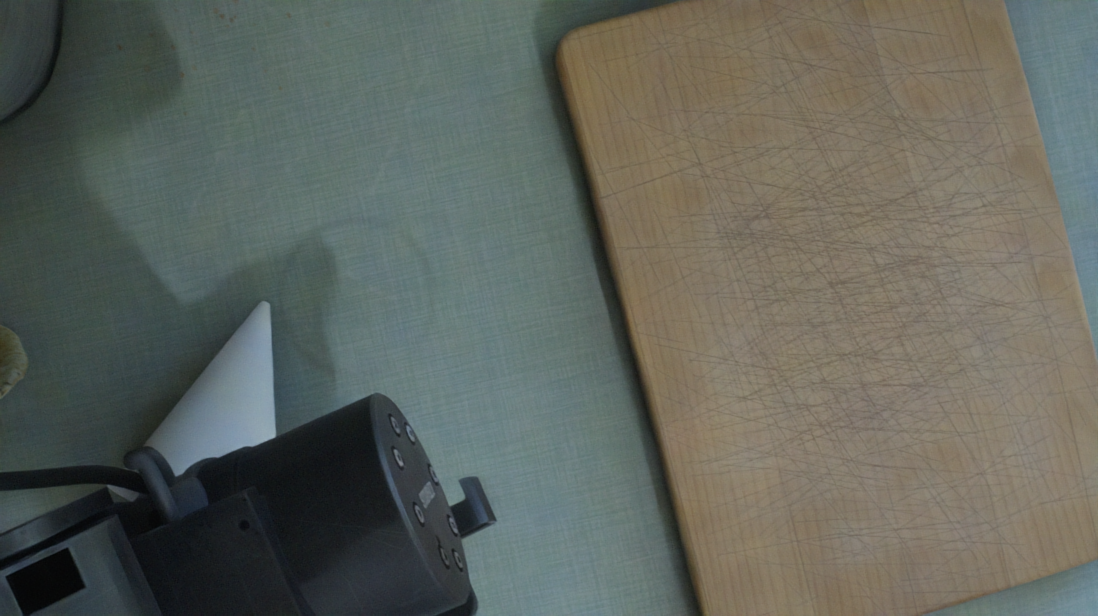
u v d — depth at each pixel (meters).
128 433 0.565
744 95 0.547
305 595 0.343
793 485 0.547
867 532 0.547
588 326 0.565
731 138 0.547
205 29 0.565
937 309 0.547
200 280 0.565
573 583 0.565
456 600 0.357
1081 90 0.565
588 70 0.547
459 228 0.565
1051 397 0.547
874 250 0.547
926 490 0.547
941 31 0.547
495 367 0.565
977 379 0.547
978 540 0.547
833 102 0.547
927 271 0.547
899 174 0.547
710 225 0.547
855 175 0.547
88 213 0.565
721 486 0.547
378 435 0.349
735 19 0.547
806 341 0.547
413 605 0.351
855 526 0.547
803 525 0.547
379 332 0.565
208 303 0.565
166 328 0.565
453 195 0.565
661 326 0.547
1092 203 0.565
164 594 0.337
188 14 0.565
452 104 0.565
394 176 0.565
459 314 0.565
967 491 0.547
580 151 0.552
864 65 0.547
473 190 0.565
